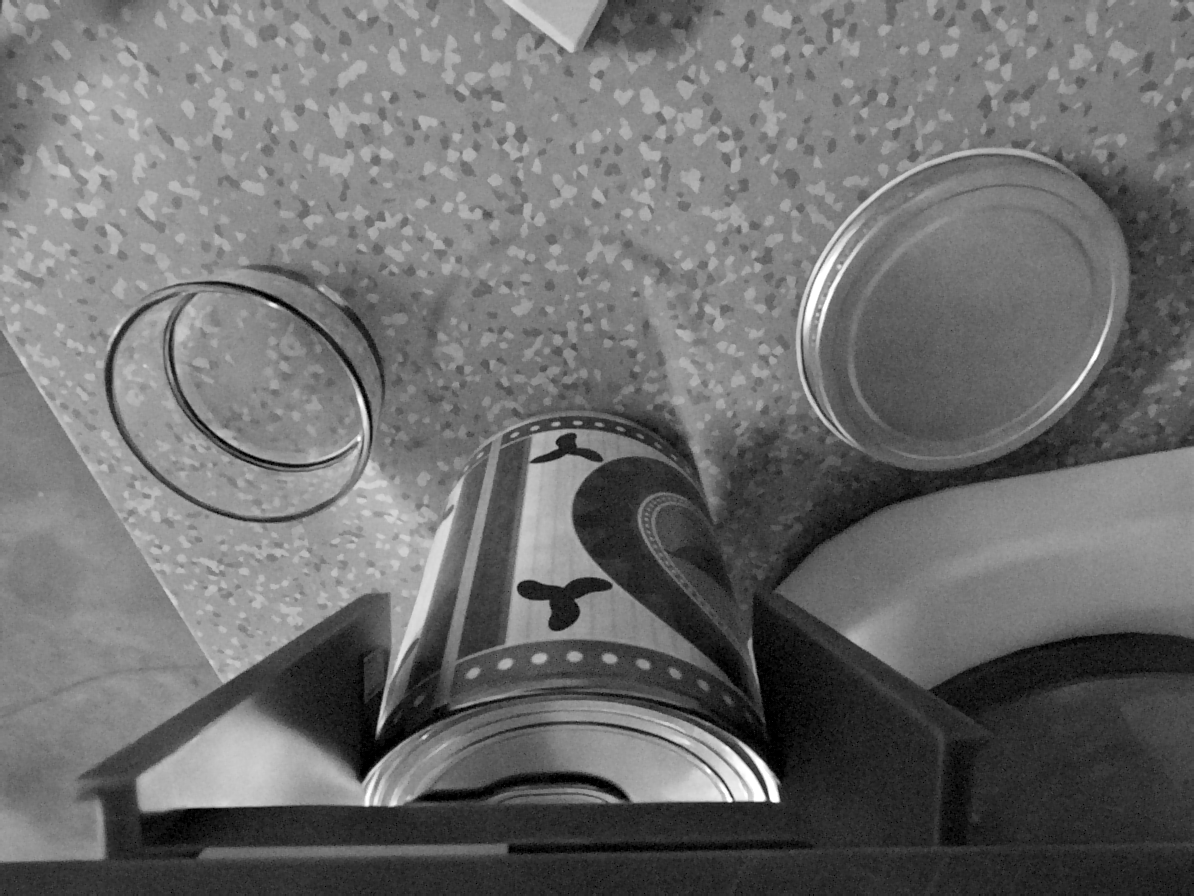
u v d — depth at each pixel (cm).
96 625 136.1
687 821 6.2
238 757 7.4
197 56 15.2
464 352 18.6
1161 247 17.7
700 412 19.6
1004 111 16.1
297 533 21.2
